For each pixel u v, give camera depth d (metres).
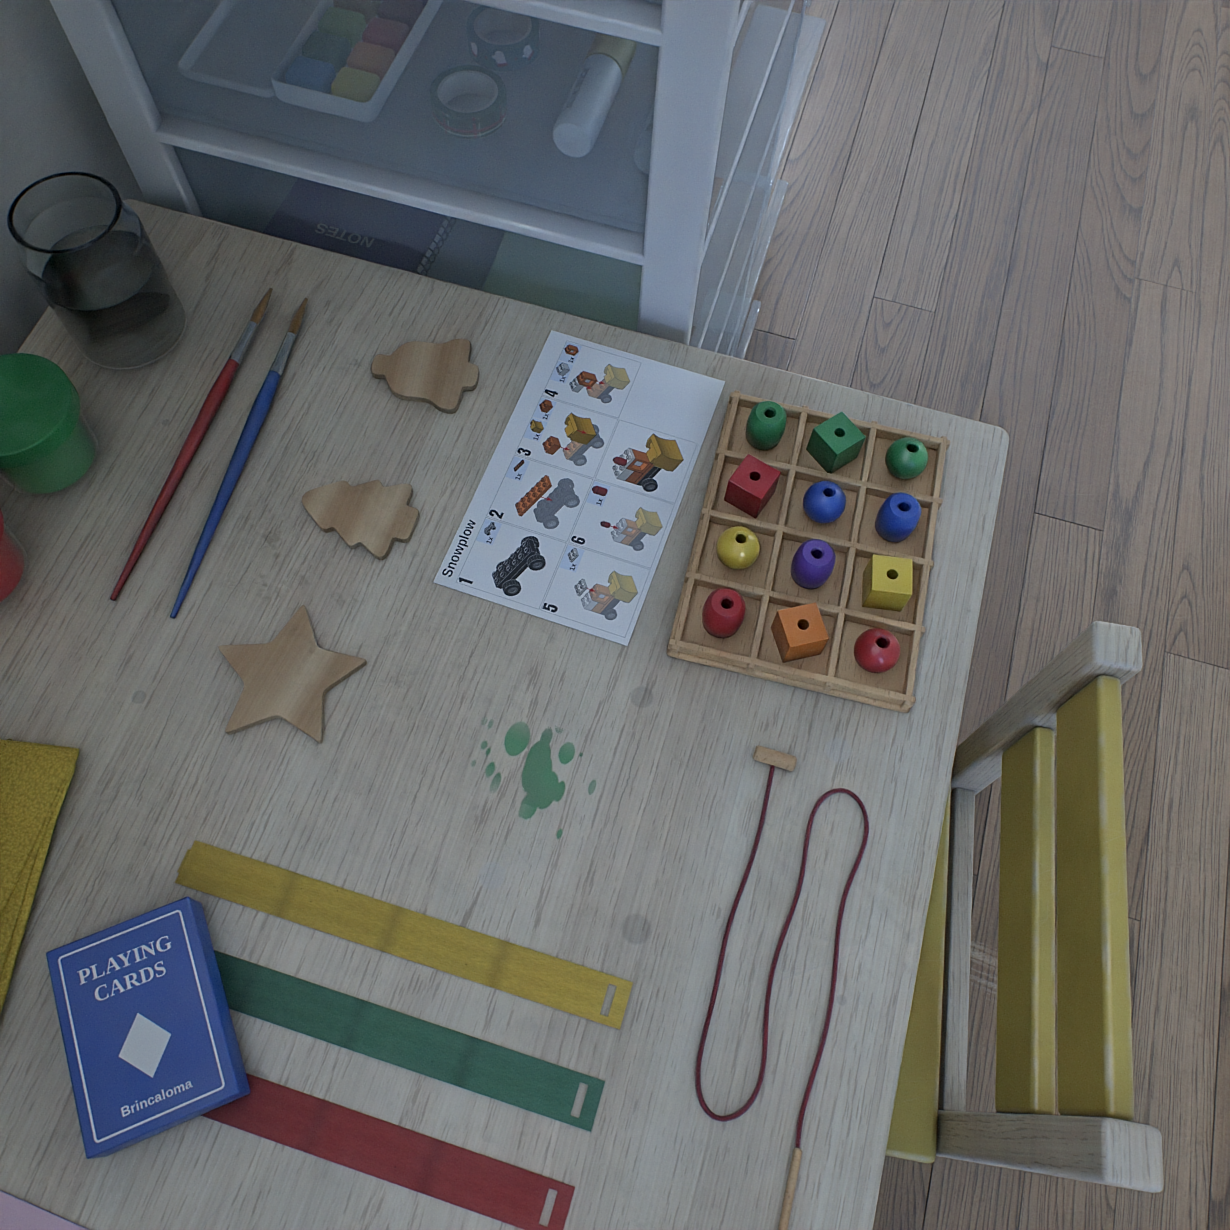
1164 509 1.252
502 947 0.500
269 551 0.586
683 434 0.627
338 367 0.640
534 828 0.525
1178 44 1.604
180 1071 0.456
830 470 0.608
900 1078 0.704
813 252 1.405
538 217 0.633
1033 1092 0.579
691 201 0.575
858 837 0.528
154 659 0.557
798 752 0.546
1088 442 1.290
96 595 0.571
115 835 0.517
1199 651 1.175
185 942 0.478
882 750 0.548
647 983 0.496
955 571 0.594
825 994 0.496
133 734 0.539
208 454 0.611
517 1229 0.452
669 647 0.559
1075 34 1.606
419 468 0.612
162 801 0.525
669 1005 0.492
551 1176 0.461
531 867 0.517
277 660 0.553
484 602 0.577
